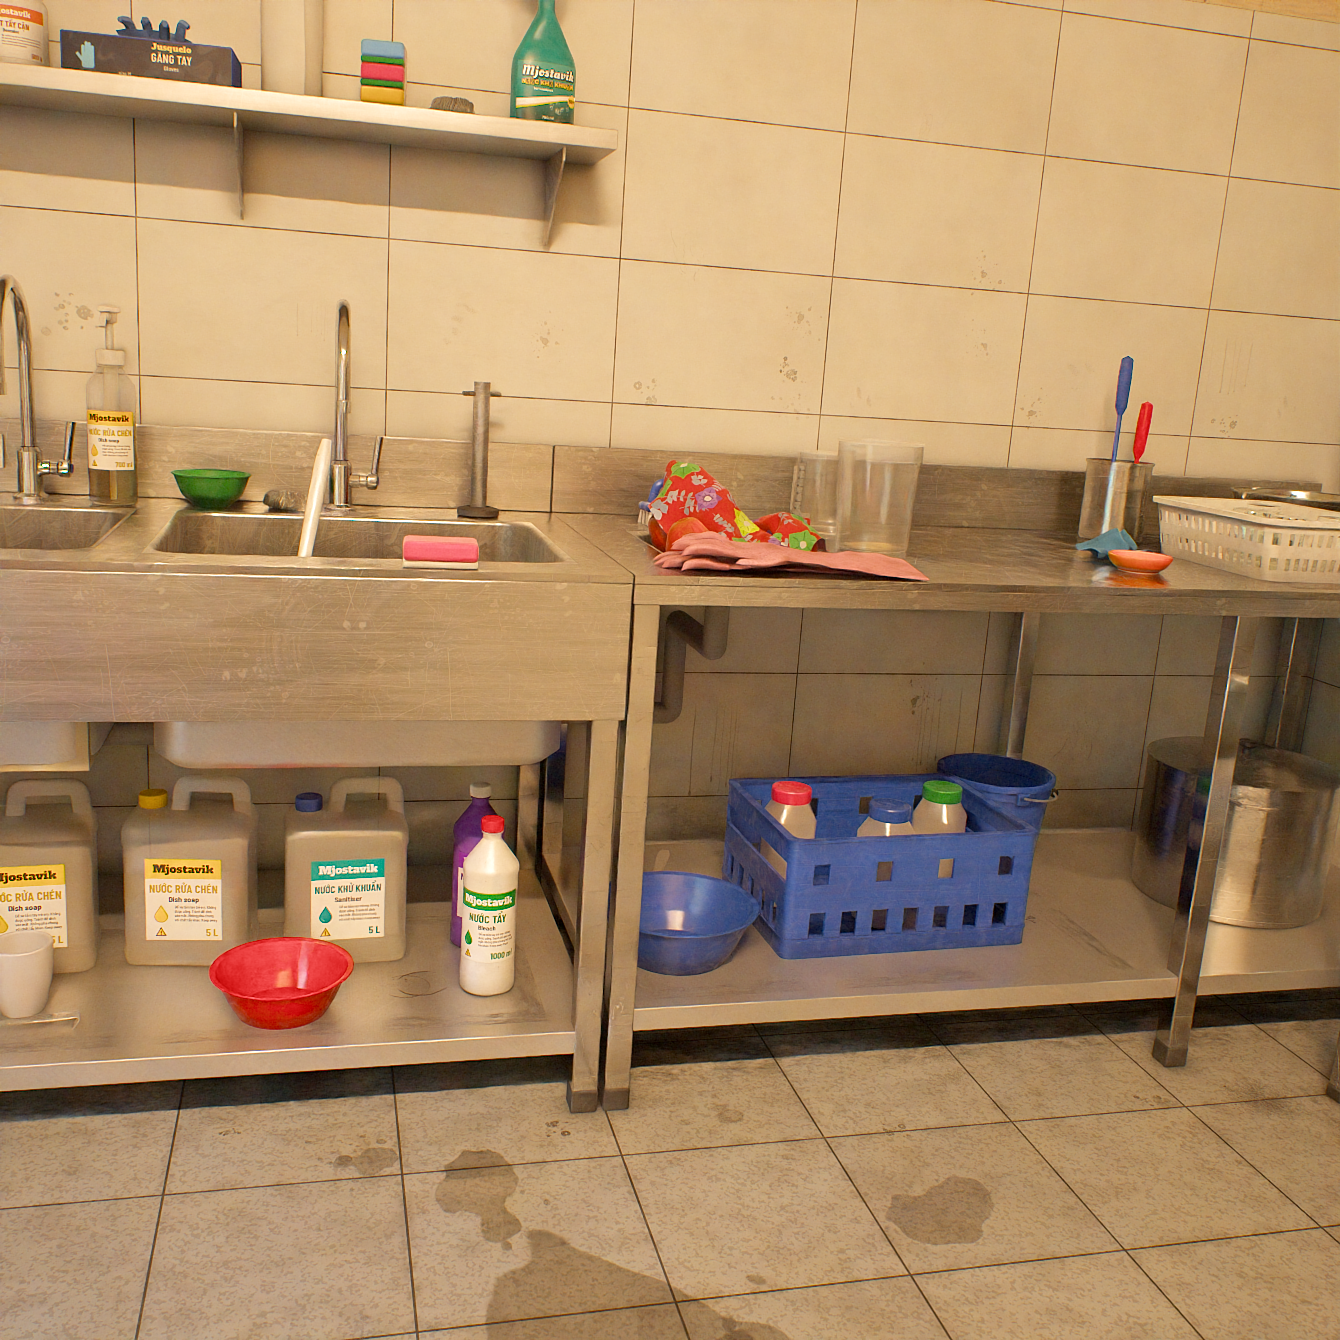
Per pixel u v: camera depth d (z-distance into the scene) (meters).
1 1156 1.758
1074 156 2.508
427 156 2.234
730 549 1.854
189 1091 1.937
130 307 2.177
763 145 2.364
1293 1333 1.585
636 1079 2.049
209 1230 1.640
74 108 2.061
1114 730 2.822
